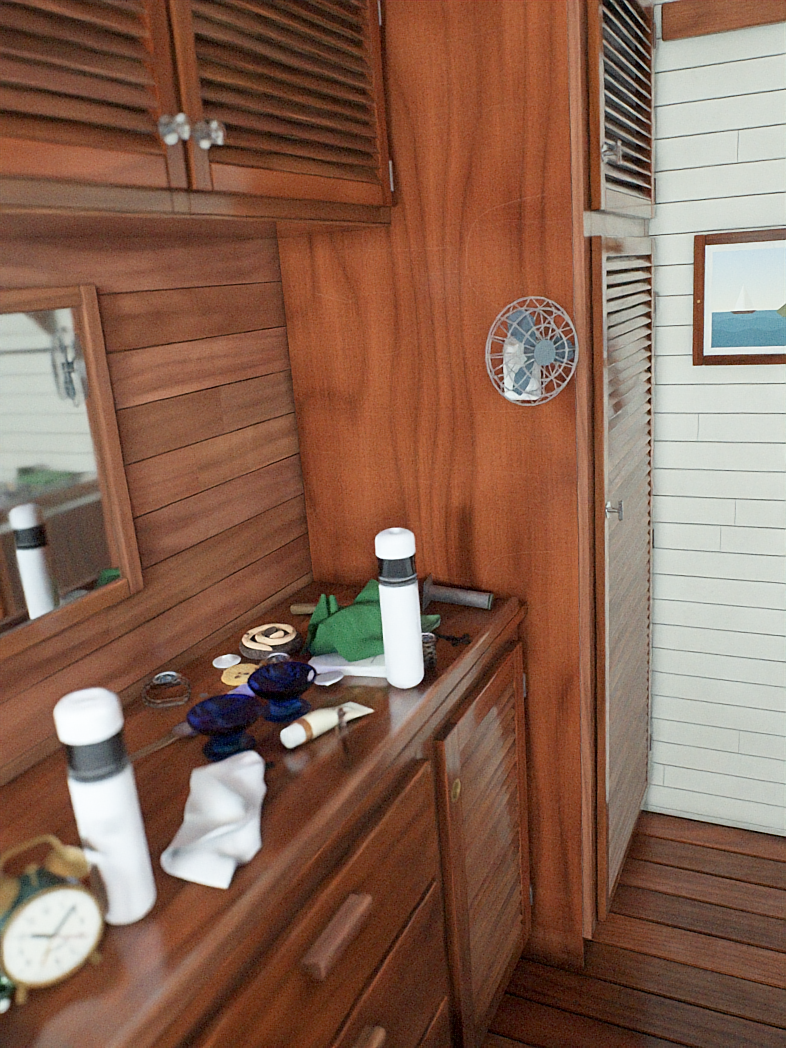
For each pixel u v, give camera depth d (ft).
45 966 2.602
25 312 3.771
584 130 4.645
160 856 3.277
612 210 5.070
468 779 4.746
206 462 5.062
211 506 5.125
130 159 3.133
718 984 5.952
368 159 4.809
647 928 6.524
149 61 3.197
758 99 5.964
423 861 4.205
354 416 5.693
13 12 2.667
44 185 2.872
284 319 5.713
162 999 2.475
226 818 3.384
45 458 3.942
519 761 5.585
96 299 4.121
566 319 4.691
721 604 7.107
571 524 5.252
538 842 6.023
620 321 5.431
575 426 5.069
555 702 5.648
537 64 4.591
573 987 6.035
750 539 6.844
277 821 3.444
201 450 5.014
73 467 4.097
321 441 5.859
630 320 5.873
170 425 4.758
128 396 4.452
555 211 4.770
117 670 4.490
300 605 5.584
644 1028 5.655
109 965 2.748
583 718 5.595
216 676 4.789
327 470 5.904
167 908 2.992
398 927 3.976
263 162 3.897
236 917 2.790
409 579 4.295
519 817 5.671
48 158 2.798
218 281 5.064
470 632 5.119
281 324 5.684
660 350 6.736
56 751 4.106
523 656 5.655
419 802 4.117
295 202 4.250
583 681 5.520
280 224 4.298
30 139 2.737
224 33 3.593
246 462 5.421
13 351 3.747
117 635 4.475
